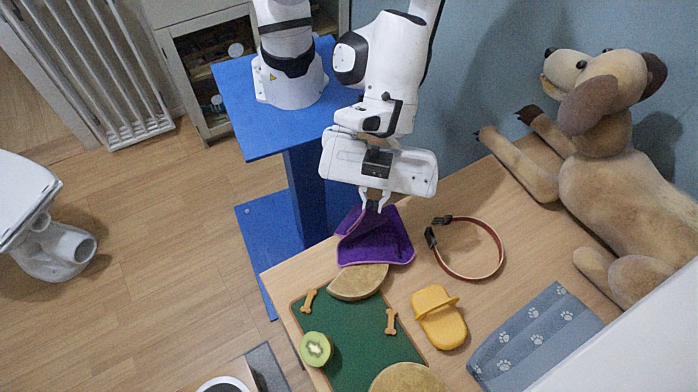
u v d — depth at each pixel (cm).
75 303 150.2
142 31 163.9
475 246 80.3
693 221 66.2
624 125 70.0
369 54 62.6
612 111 68.3
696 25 70.5
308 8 81.6
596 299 74.8
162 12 133.4
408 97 61.6
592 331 68.7
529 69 105.7
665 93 79.5
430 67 142.7
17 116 200.5
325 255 78.6
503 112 120.7
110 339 143.5
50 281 153.9
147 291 153.3
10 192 126.2
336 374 66.5
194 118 172.1
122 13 155.1
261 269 157.8
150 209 172.9
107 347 142.0
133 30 161.8
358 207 75.7
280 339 144.7
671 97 78.9
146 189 178.5
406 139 181.1
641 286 65.7
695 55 72.5
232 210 173.5
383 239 76.9
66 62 144.3
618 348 25.7
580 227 83.2
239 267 159.4
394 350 68.7
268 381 136.8
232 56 160.5
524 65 106.6
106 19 153.7
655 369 25.1
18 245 134.7
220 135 193.8
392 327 70.0
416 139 173.3
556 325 69.5
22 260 150.8
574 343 67.5
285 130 92.8
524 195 87.2
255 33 157.4
